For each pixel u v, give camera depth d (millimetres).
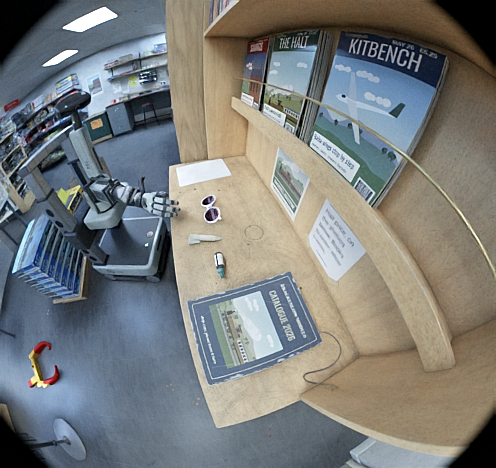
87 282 1124
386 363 232
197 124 723
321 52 210
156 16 961
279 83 357
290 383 335
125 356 878
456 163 107
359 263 352
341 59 179
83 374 693
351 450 490
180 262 515
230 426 694
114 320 1015
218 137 785
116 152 2562
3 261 823
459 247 127
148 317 1077
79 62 1343
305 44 217
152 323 1056
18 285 880
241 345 364
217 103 640
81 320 944
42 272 617
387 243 194
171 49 390
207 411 747
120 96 2700
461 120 71
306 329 392
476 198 89
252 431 677
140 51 2001
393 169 189
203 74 532
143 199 548
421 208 186
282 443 614
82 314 976
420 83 90
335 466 418
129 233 1181
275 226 624
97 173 783
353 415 138
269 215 654
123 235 1166
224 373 322
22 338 584
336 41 180
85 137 598
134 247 1114
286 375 348
